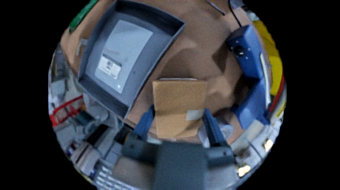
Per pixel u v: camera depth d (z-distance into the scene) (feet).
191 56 0.459
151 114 0.385
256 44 0.219
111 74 0.432
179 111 0.378
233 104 0.586
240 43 0.285
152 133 0.673
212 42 0.422
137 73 0.475
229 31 0.376
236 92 0.552
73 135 0.408
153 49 0.429
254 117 0.405
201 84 0.337
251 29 0.184
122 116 0.507
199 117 0.396
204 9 0.324
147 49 0.428
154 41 0.412
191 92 0.348
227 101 0.578
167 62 0.471
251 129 5.862
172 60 0.467
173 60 0.467
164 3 0.316
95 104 1.129
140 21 0.358
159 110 0.376
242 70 0.452
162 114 0.384
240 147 7.463
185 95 0.352
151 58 0.448
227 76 0.503
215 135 0.242
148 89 0.526
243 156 7.300
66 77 3.096
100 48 0.396
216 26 0.374
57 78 1.767
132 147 0.176
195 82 0.333
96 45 0.382
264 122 0.415
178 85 0.336
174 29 0.387
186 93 0.349
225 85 0.528
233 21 0.330
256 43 0.216
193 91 0.347
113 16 0.314
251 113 0.380
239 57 0.384
